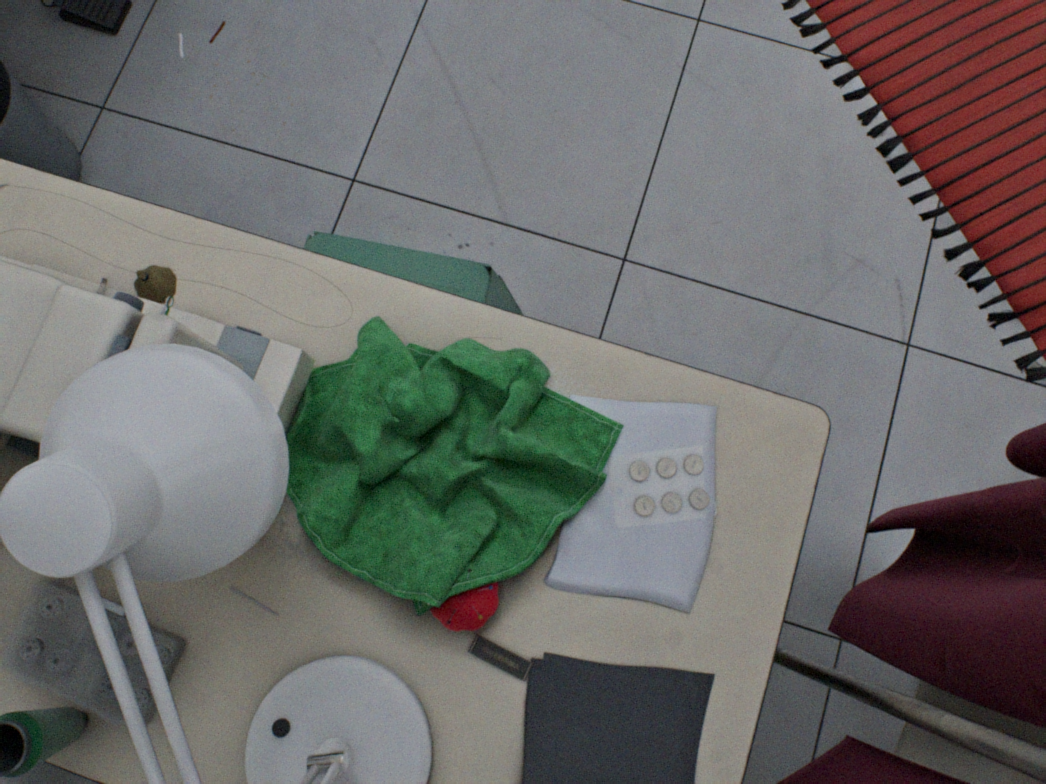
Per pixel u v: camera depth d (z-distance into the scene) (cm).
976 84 169.7
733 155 167.1
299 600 74.9
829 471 152.5
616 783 69.8
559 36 173.8
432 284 113.2
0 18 176.9
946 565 85.4
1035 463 69.1
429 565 70.1
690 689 72.3
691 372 79.2
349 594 75.0
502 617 74.3
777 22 174.0
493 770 71.4
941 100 169.0
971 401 155.1
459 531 73.3
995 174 165.1
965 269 160.7
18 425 49.3
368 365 73.1
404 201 165.7
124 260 82.6
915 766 78.6
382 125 169.6
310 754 67.4
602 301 160.5
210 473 39.6
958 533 84.4
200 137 169.6
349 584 75.2
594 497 76.5
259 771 69.7
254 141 169.2
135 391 39.6
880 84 170.0
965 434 153.7
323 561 75.6
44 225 83.5
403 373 75.2
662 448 77.5
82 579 35.9
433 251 163.2
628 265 162.0
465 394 78.4
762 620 74.0
